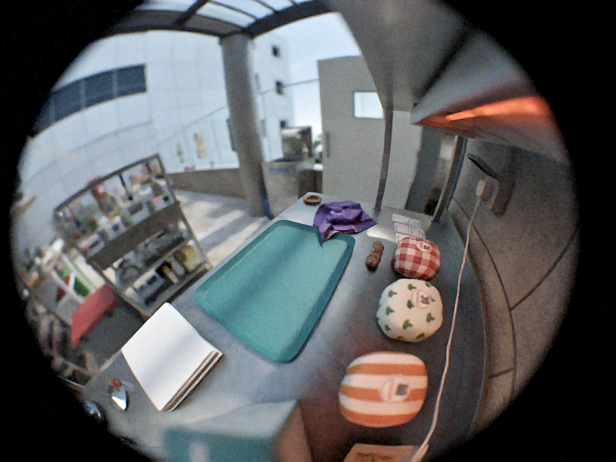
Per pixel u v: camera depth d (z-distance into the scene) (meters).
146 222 0.858
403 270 0.303
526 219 0.098
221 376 0.169
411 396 0.085
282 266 0.380
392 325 0.194
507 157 0.128
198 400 0.123
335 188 1.828
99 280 1.250
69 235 0.350
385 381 0.112
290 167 1.585
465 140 0.328
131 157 3.742
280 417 0.063
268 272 0.366
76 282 0.736
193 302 0.296
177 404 0.100
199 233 2.141
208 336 0.232
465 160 0.355
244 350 0.215
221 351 0.209
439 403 0.075
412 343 0.188
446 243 0.382
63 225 0.304
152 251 0.998
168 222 1.058
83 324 0.382
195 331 0.215
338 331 0.238
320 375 0.174
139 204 0.832
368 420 0.077
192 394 0.130
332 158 1.624
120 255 0.729
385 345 0.199
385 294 0.245
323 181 1.854
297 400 0.130
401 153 1.219
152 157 0.771
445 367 0.123
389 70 0.109
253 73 1.265
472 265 0.231
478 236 0.269
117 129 2.767
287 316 0.270
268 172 1.767
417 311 0.185
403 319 0.186
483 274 0.210
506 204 0.161
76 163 1.815
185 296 0.309
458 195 0.418
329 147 1.562
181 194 4.064
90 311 0.504
